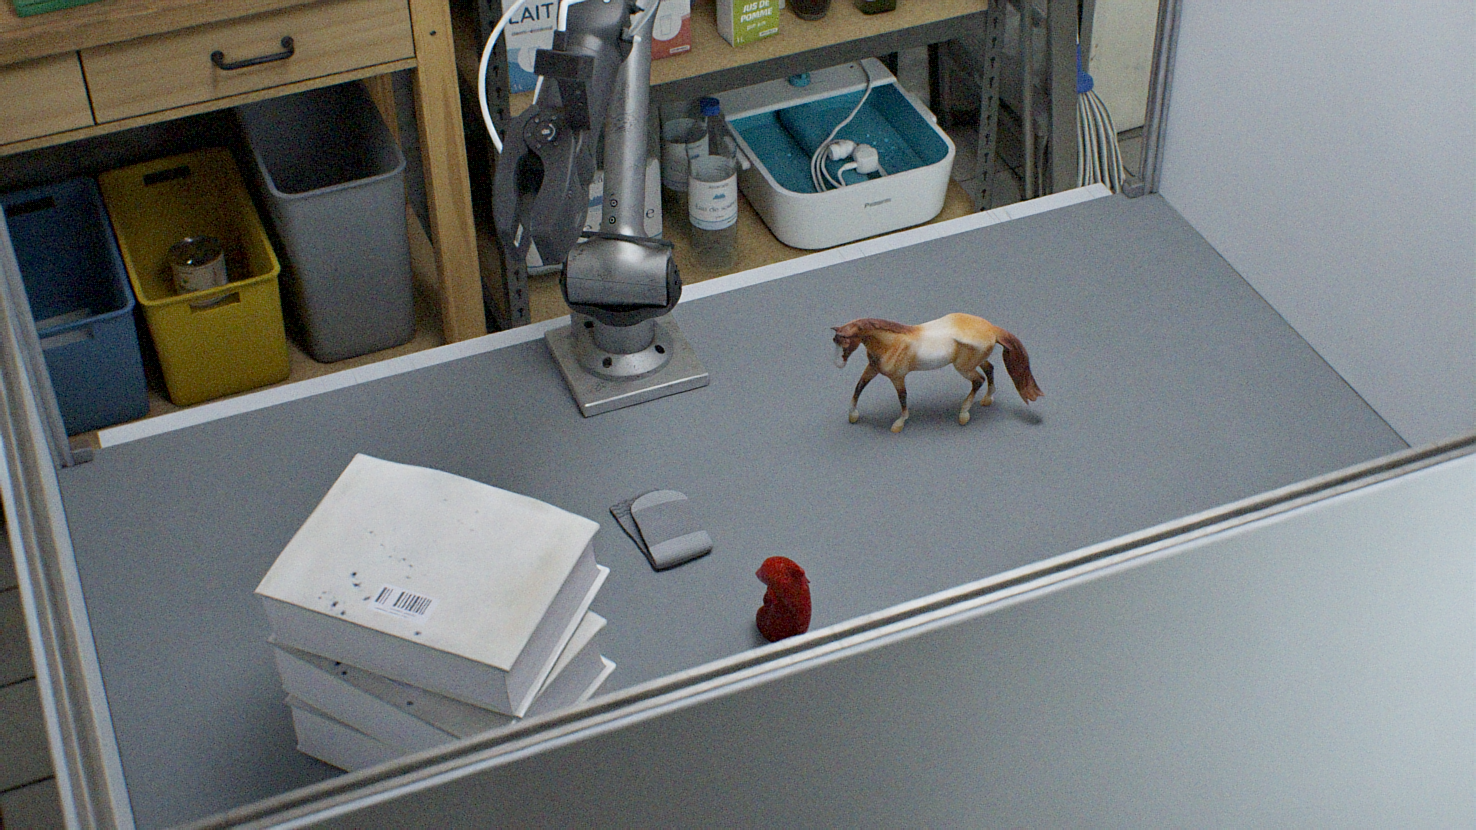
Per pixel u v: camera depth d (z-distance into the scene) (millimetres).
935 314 2391
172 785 1863
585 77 1851
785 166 3835
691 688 1166
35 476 1305
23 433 1337
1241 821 1456
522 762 1131
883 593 2045
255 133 3427
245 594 2048
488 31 3151
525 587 1744
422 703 1750
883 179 3644
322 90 3434
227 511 2140
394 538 1789
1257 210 2376
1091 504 2143
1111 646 1277
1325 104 2200
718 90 3388
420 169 3751
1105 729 1326
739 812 1230
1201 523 1271
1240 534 1262
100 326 3098
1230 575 1282
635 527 2110
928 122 3786
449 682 1731
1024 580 1237
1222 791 1423
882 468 2187
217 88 2886
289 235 3167
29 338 2090
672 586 2054
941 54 3992
